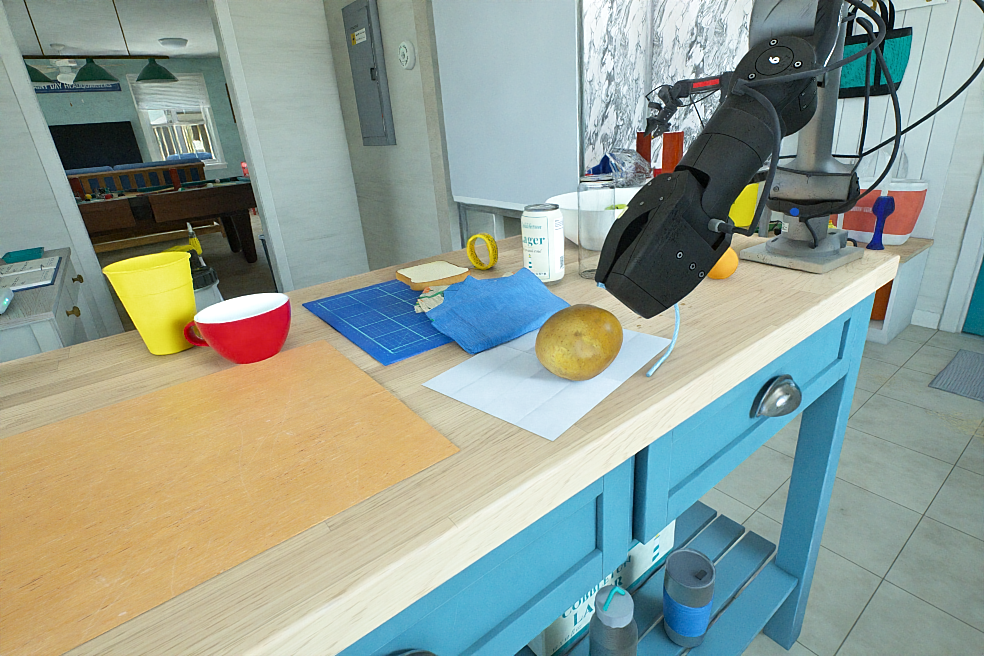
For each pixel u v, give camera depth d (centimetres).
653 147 302.6
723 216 46.6
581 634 97.6
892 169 232.4
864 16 242.9
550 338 47.9
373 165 314.1
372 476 38.6
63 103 698.0
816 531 100.3
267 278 447.8
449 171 253.6
